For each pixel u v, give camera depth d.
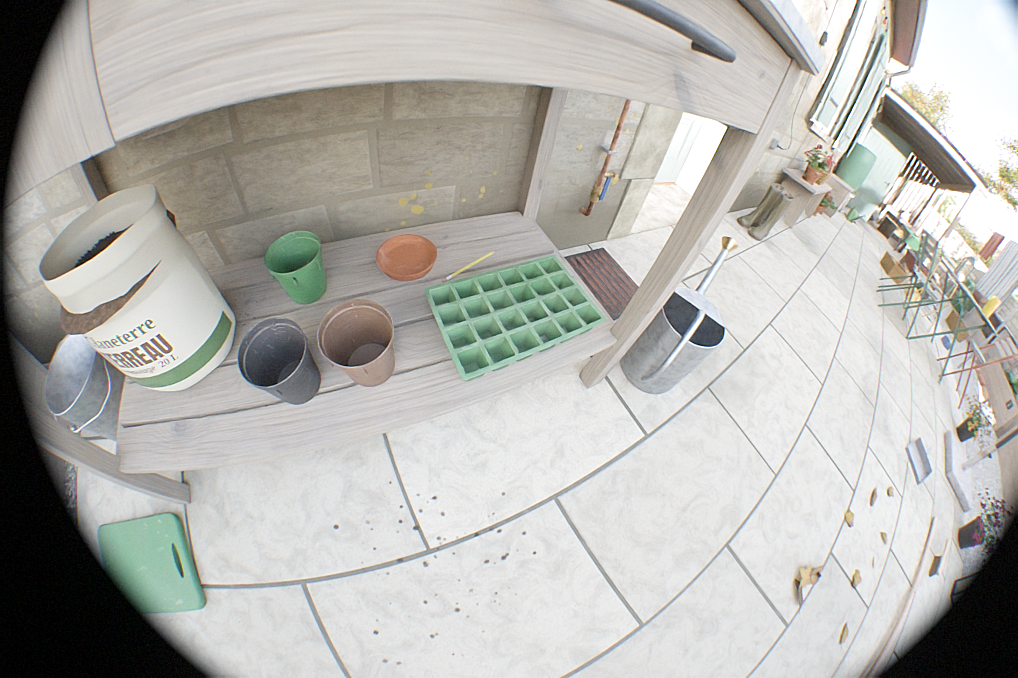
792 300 1.381
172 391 0.275
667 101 0.210
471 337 0.556
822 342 1.164
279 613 0.178
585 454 0.666
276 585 0.227
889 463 0.614
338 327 0.446
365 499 0.463
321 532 0.368
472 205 0.879
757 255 1.650
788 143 1.850
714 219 0.422
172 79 0.052
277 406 0.368
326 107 0.490
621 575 0.432
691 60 0.190
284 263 0.522
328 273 0.611
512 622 0.327
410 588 0.342
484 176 0.833
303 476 0.445
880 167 3.882
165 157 0.307
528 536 0.490
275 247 0.493
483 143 0.758
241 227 0.521
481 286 0.671
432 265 0.676
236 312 0.456
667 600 0.377
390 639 0.235
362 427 0.402
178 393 0.281
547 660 0.258
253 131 0.421
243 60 0.071
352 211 0.684
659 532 0.519
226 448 0.272
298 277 0.472
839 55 1.355
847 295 1.627
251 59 0.073
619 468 0.647
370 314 0.476
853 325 1.354
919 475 0.514
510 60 0.137
